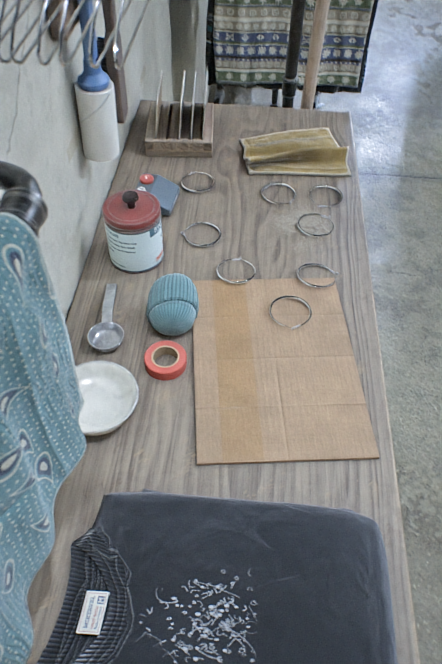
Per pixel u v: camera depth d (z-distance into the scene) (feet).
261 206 3.246
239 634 1.682
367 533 1.902
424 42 10.915
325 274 2.901
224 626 1.743
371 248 7.116
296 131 3.722
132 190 2.814
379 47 10.743
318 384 2.448
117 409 2.339
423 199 7.773
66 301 2.689
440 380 5.840
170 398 2.406
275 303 2.747
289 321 2.675
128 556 1.901
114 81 2.830
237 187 3.356
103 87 2.505
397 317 6.384
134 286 2.823
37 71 2.138
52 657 1.771
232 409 2.360
